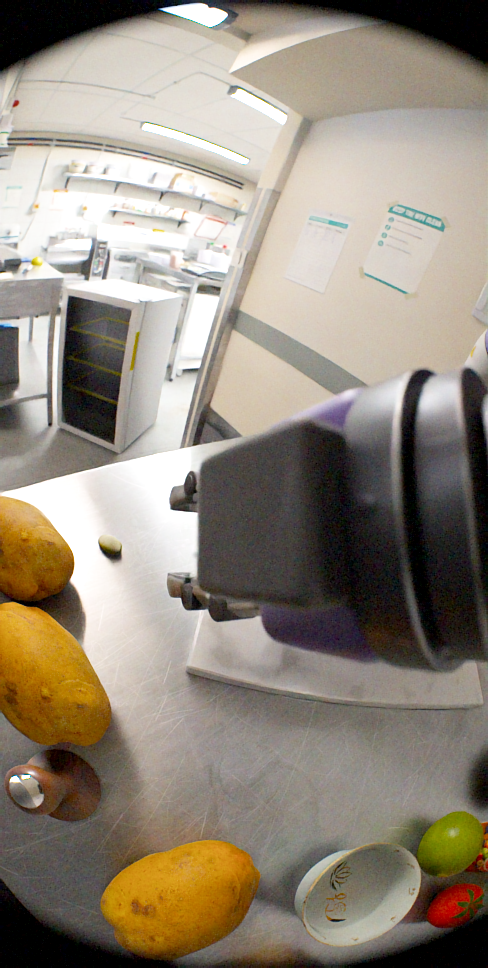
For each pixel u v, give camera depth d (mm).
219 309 1365
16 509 219
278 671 253
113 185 2799
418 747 232
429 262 736
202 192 3403
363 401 60
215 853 107
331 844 149
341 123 675
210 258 2776
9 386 1534
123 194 2985
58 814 113
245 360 1405
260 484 57
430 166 575
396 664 56
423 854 122
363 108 568
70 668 161
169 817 148
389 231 780
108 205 2993
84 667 175
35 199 2307
